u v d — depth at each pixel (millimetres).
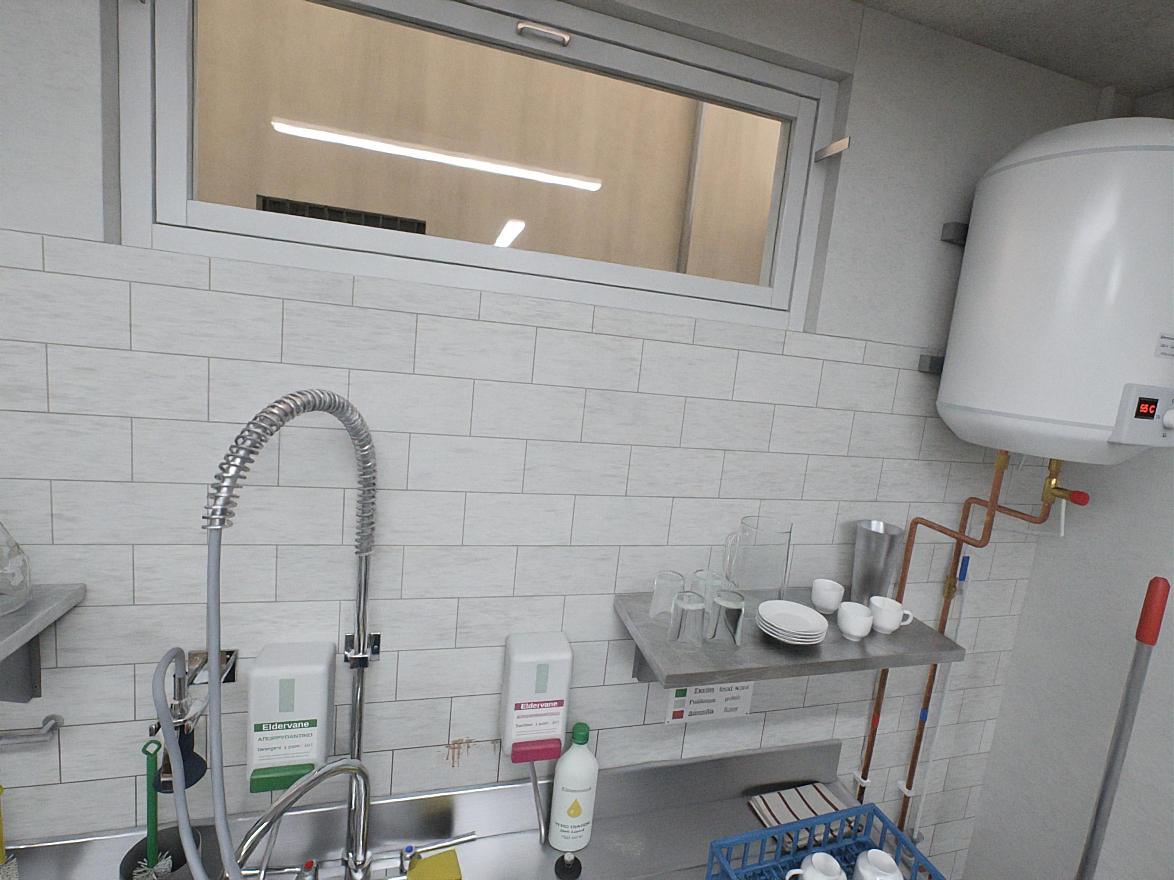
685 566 1145
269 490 903
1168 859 1137
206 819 949
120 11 786
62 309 789
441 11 902
